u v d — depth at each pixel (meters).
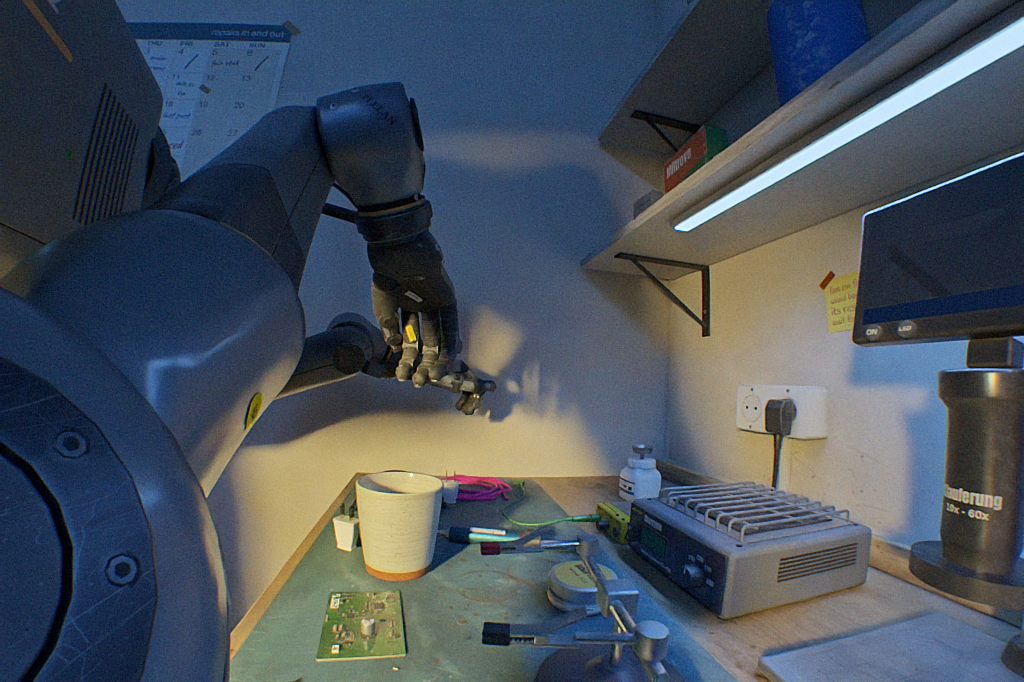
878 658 0.213
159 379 0.066
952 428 0.180
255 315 0.101
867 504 0.412
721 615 0.290
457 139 0.845
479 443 0.820
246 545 0.727
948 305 0.194
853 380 0.449
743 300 0.665
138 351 0.063
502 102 0.868
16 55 0.145
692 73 0.633
